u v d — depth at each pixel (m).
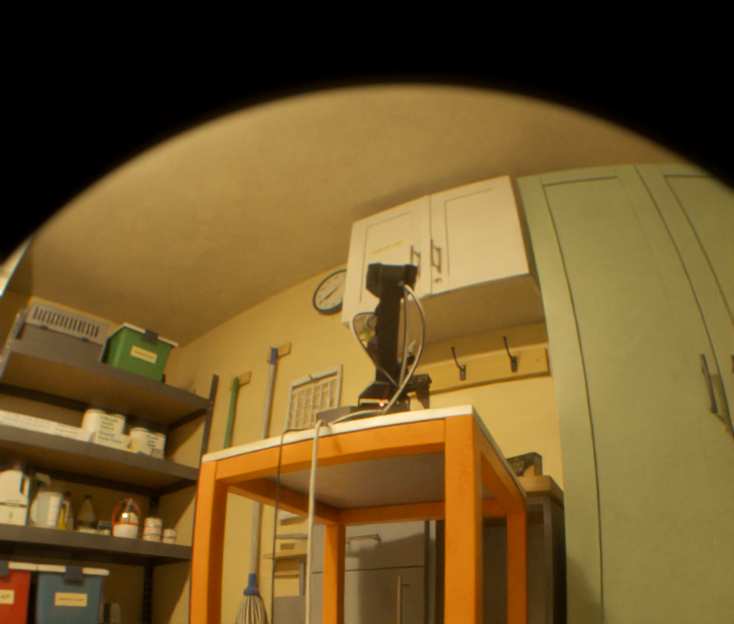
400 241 1.341
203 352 2.289
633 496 0.890
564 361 0.942
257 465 0.743
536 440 1.411
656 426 0.858
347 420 0.740
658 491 0.864
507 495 0.895
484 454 0.682
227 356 2.168
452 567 0.625
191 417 2.257
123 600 2.264
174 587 2.277
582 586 0.937
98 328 1.626
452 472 0.626
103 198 0.985
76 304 1.663
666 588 0.861
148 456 1.879
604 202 0.851
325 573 1.196
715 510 0.799
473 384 1.500
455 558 0.624
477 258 1.203
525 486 1.069
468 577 0.618
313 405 1.849
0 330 1.337
